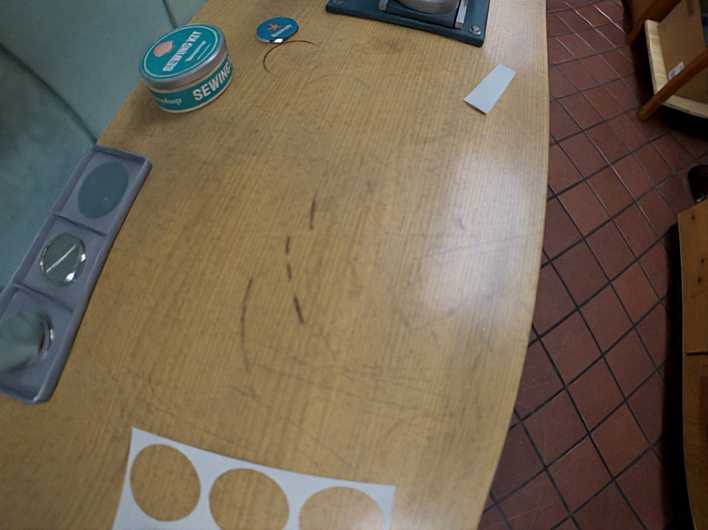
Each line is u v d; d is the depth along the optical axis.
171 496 0.251
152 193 0.345
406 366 0.299
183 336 0.299
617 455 1.026
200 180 0.350
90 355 0.287
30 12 0.261
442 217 0.345
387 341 0.306
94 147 0.350
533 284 0.326
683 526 0.936
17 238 0.300
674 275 1.247
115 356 0.289
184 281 0.316
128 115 0.381
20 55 0.261
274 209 0.342
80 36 0.300
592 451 1.033
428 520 0.255
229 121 0.376
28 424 0.262
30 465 0.252
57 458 0.254
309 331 0.306
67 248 0.305
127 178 0.346
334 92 0.392
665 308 1.215
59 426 0.263
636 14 1.700
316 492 0.261
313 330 0.306
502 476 1.011
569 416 1.077
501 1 0.482
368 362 0.299
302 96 0.389
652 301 1.222
